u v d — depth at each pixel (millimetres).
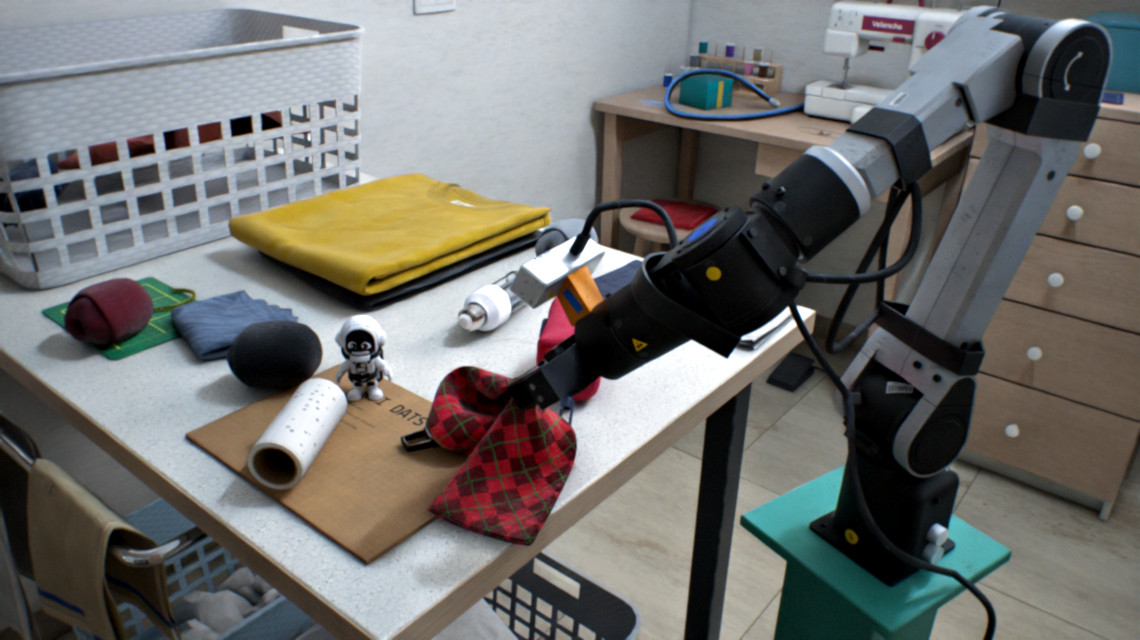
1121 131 1634
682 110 2248
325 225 1123
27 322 952
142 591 784
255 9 1441
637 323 593
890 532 698
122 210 1283
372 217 1154
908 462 658
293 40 1157
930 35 1917
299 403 718
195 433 757
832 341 603
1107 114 1638
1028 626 1629
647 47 2489
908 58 2258
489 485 682
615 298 613
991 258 627
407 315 987
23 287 1036
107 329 875
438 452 738
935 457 666
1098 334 1780
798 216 547
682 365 893
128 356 887
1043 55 541
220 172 1150
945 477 687
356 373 800
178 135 1240
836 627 749
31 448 893
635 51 2449
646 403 824
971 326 648
